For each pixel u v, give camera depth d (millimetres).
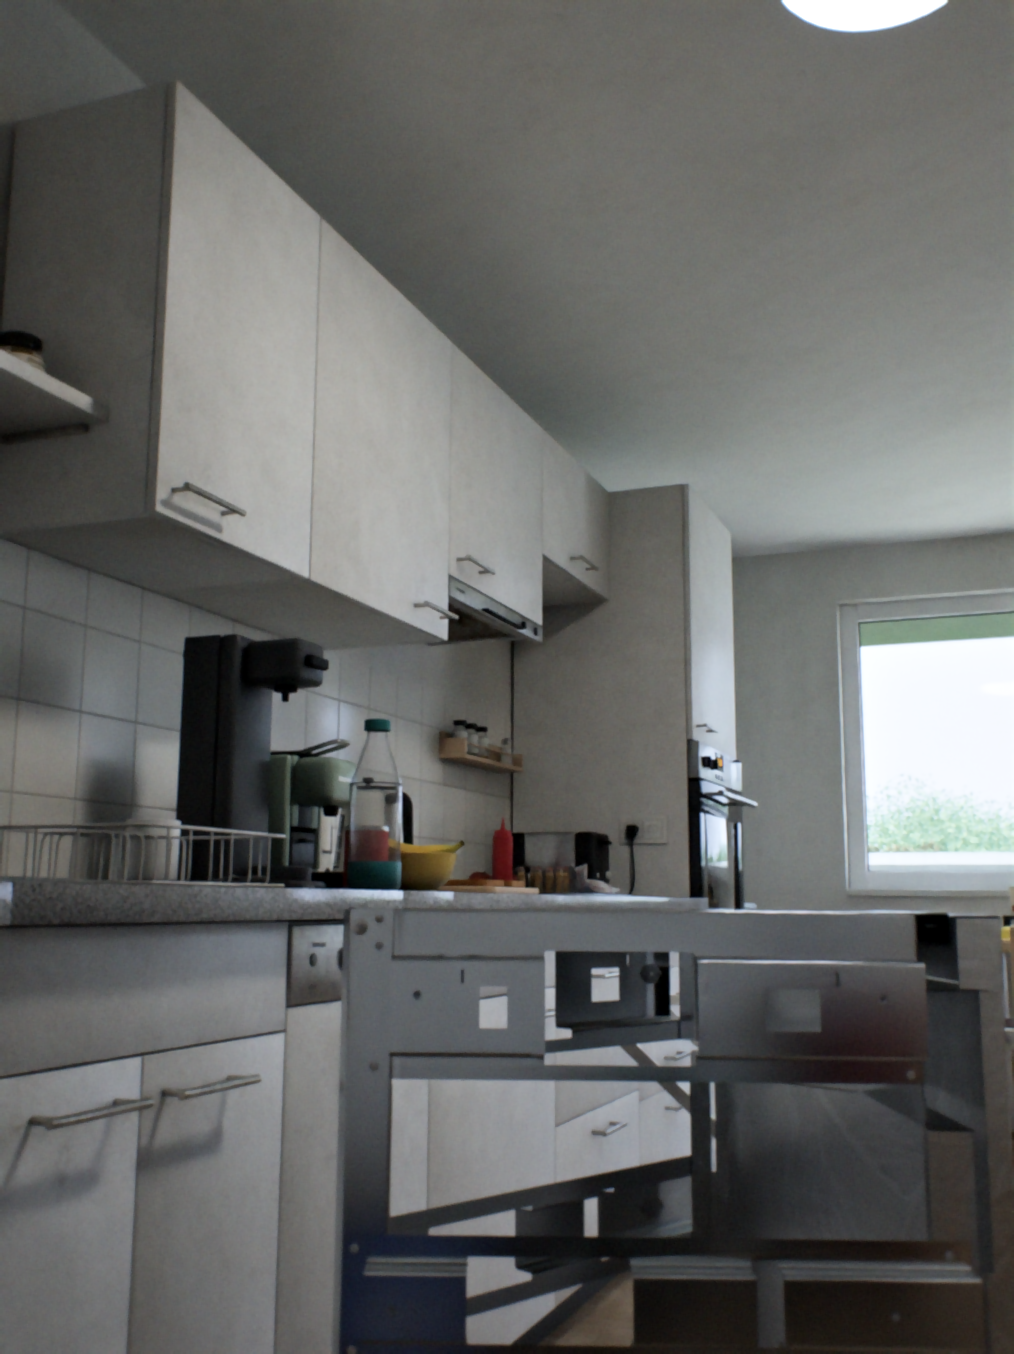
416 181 2873
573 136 2700
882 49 2420
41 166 2144
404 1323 1163
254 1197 1646
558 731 4058
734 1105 1640
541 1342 2695
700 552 4121
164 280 2012
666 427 4343
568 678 4072
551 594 3976
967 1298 1160
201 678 2241
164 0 2304
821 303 3440
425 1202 2087
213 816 2191
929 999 1440
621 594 4049
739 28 2364
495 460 3232
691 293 3389
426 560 2825
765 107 2597
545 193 2917
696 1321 1160
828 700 5713
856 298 3411
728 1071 1219
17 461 2066
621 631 4031
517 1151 2454
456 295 3410
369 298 2642
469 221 3039
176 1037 1517
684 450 4563
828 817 5636
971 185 2873
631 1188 1508
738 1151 1628
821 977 1207
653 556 4029
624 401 4121
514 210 2989
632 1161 3113
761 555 5925
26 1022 1296
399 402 2744
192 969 1552
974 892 5343
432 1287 1167
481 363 3839
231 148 2198
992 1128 1206
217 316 2131
